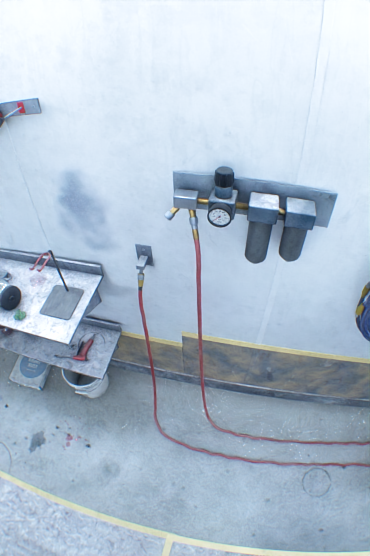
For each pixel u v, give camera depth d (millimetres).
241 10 539
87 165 934
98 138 856
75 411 1778
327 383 1602
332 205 833
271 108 698
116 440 1667
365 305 964
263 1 514
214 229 1018
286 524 1320
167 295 1326
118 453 1614
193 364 1730
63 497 1418
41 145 905
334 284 1072
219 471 1546
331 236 930
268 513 1371
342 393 1662
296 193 835
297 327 1297
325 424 1694
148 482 1506
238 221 974
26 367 1920
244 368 1644
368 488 1396
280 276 1100
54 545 1222
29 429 1678
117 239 1148
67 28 621
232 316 1335
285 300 1190
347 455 1549
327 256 990
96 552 1221
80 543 1247
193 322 1430
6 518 1286
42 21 608
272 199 830
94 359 1483
